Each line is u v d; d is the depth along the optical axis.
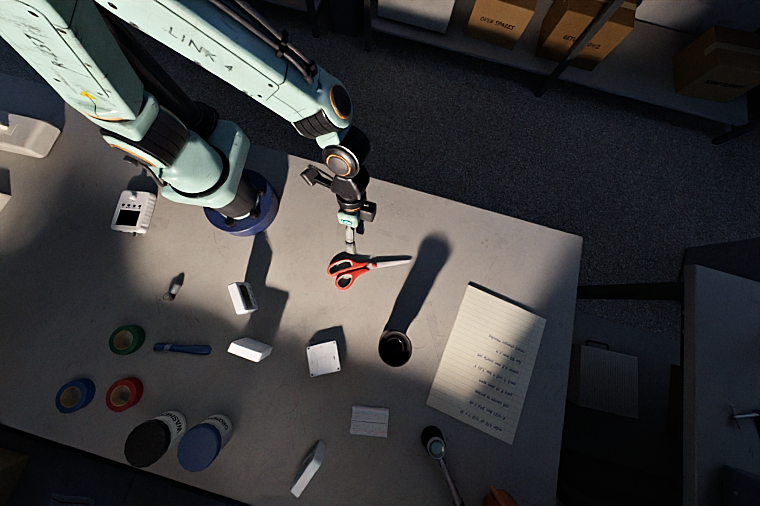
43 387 0.531
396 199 0.652
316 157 1.527
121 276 0.586
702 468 0.470
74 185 0.630
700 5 1.568
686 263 1.434
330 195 0.648
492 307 0.594
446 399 0.548
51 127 0.631
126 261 0.594
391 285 0.603
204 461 0.459
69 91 0.232
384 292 0.599
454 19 1.622
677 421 1.058
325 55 1.695
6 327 0.554
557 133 1.625
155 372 0.545
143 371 0.544
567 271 0.626
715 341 0.522
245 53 0.175
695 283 0.549
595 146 1.613
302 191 0.648
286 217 0.631
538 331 0.586
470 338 0.577
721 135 1.611
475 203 1.498
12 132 0.601
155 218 0.619
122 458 0.509
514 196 1.517
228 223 0.566
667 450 1.066
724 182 1.589
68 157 0.646
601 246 1.467
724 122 1.536
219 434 0.479
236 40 0.170
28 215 0.609
